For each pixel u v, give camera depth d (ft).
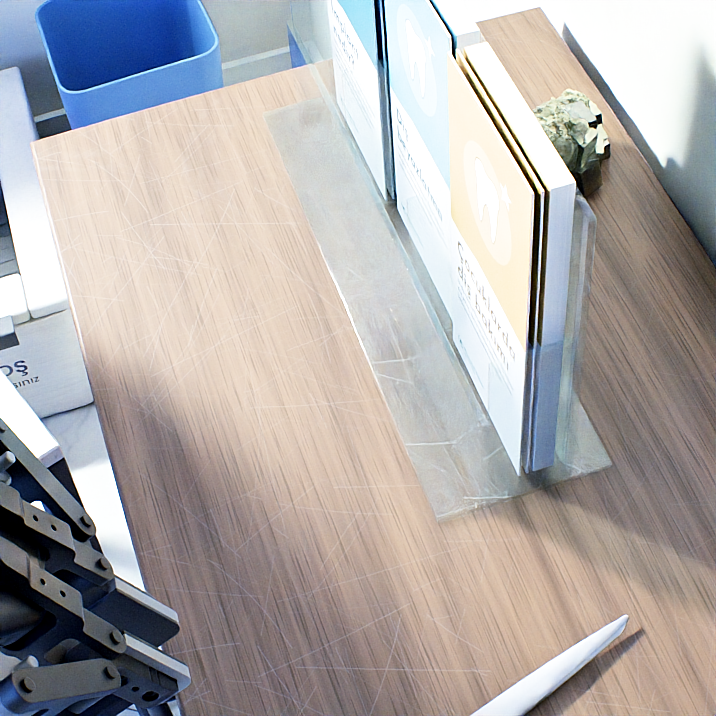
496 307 2.268
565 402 2.554
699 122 2.721
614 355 2.611
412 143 2.566
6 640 1.503
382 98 2.697
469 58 2.096
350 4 2.653
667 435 2.492
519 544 2.380
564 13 3.261
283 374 2.640
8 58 6.009
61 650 1.615
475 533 2.400
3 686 1.397
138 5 5.853
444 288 2.659
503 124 1.998
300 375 2.636
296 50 6.445
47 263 5.206
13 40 5.946
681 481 2.431
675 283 2.708
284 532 2.429
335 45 2.909
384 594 2.340
